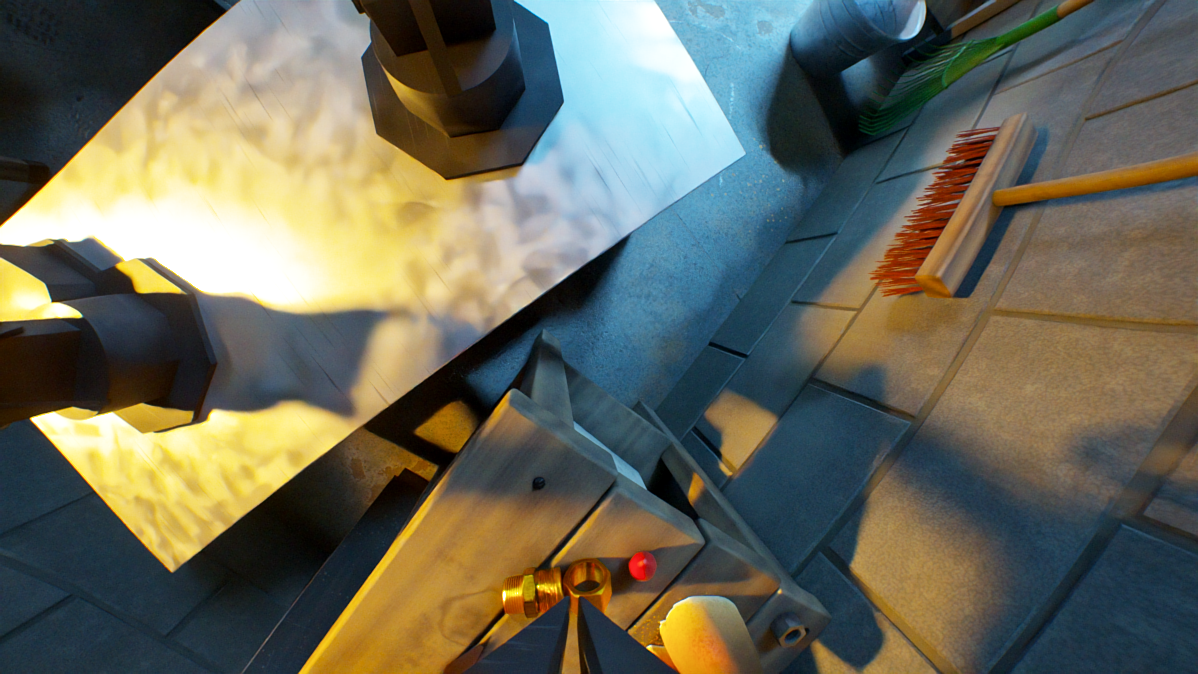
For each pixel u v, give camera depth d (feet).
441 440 3.001
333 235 1.067
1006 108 1.631
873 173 2.547
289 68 0.959
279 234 1.039
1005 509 0.837
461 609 0.832
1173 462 0.583
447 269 1.137
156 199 0.950
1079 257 0.976
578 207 1.164
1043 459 0.815
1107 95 1.117
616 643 0.239
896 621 0.913
